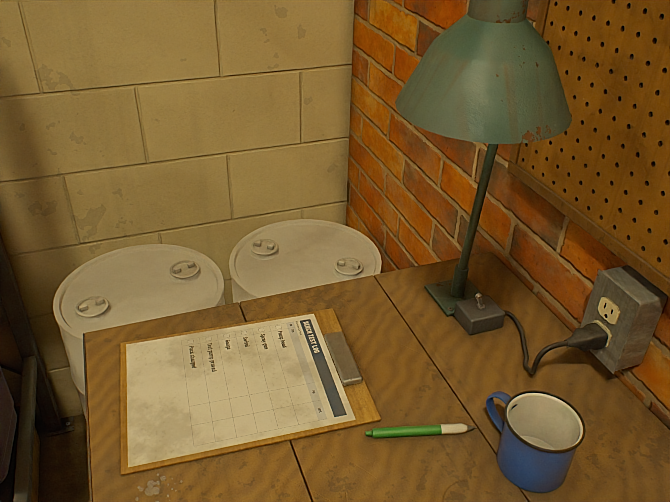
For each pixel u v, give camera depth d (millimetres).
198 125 1576
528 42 503
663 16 708
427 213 1361
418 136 1338
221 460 748
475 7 507
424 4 1216
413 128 1354
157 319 958
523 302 1011
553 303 993
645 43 706
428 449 767
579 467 750
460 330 951
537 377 872
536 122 505
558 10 830
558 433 753
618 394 849
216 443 763
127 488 714
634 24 716
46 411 1829
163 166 1602
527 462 696
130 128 1521
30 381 1632
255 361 881
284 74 1581
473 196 1167
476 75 498
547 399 742
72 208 1579
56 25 1348
